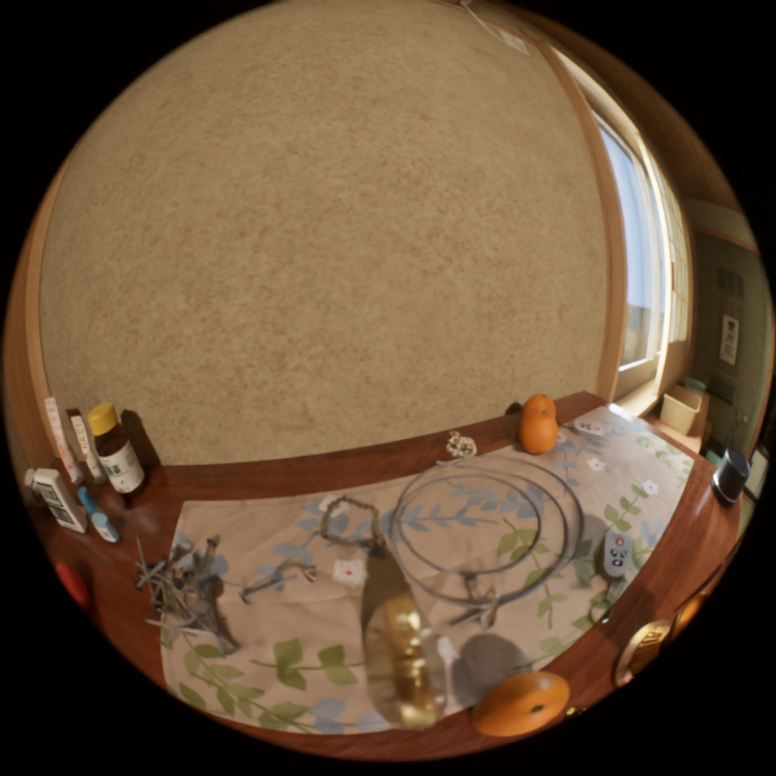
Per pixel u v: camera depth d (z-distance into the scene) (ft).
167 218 0.558
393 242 0.860
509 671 0.192
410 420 1.098
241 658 0.202
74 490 0.364
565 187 0.994
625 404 2.164
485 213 0.921
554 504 0.640
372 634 0.264
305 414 0.951
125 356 0.635
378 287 0.896
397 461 0.936
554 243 1.072
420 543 0.585
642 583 0.235
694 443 1.478
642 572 0.269
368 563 0.526
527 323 1.149
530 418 0.876
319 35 0.327
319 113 0.595
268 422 0.914
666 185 1.468
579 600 0.304
